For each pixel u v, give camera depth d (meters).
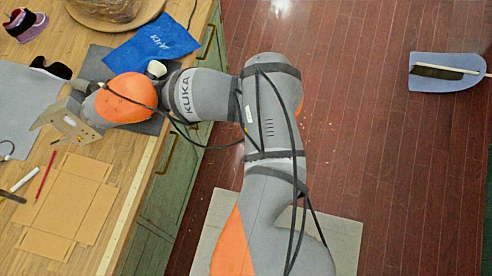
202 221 2.121
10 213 1.240
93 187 1.261
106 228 1.222
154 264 1.738
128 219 1.230
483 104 2.337
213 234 1.214
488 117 2.310
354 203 2.150
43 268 1.188
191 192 2.173
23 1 1.490
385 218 2.124
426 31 2.500
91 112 1.115
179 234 2.100
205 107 1.014
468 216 2.129
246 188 0.860
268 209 0.825
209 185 2.185
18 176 1.277
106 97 1.083
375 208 2.141
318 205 2.147
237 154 2.243
